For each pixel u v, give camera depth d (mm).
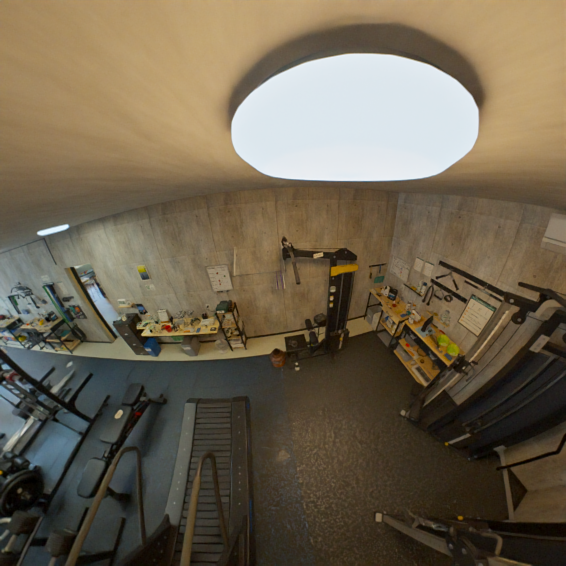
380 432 1303
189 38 58
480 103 104
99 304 3333
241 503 614
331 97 106
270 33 70
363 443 1223
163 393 1622
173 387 1750
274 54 93
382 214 2414
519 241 812
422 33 53
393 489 735
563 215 407
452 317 1578
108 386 1411
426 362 1730
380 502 657
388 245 2695
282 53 93
